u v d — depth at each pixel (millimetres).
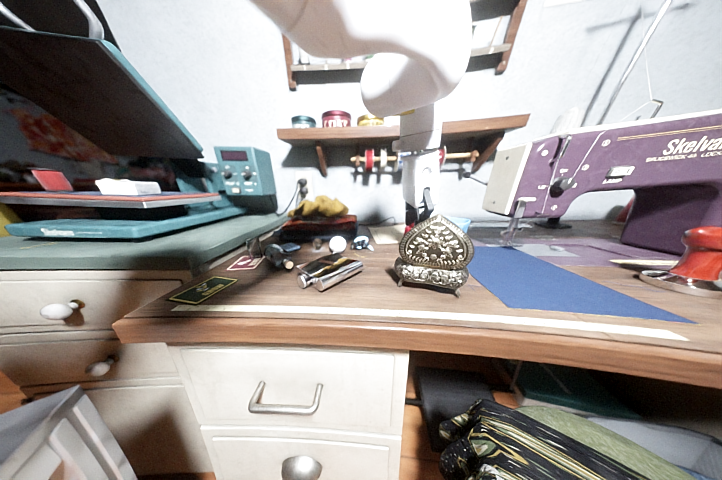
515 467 312
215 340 252
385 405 301
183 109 732
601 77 633
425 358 994
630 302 281
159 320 252
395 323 235
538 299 281
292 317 247
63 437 226
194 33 657
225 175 583
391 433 329
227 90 699
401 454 673
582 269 372
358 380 287
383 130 581
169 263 357
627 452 345
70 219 474
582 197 746
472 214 790
